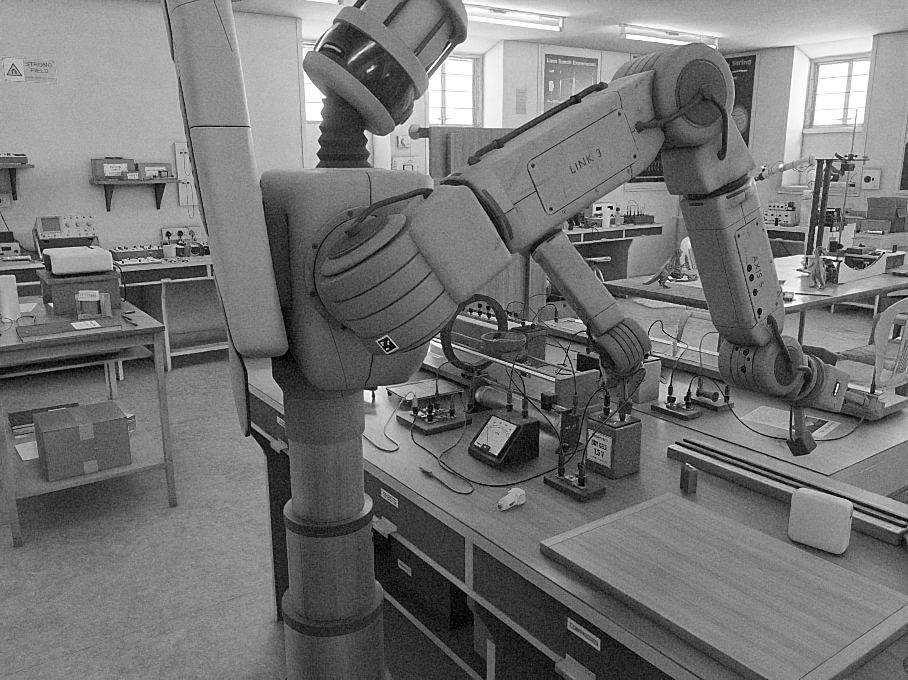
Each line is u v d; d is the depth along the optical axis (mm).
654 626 959
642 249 8343
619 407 1280
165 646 2193
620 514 1225
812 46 7125
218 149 681
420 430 1636
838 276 3733
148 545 2768
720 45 7171
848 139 7202
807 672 848
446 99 6964
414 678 2052
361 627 1010
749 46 7247
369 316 649
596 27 6136
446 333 1926
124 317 3014
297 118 5790
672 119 735
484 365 2020
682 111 734
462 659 1944
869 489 1523
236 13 5385
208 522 2940
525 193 694
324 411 942
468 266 661
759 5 5279
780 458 1489
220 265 722
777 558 1089
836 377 933
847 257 4261
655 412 1761
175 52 739
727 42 6985
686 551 1109
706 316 4656
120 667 2103
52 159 4895
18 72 4698
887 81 6576
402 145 6325
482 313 2443
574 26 6083
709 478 1399
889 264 4243
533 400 1609
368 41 855
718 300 869
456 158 2392
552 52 7092
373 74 857
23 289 4939
